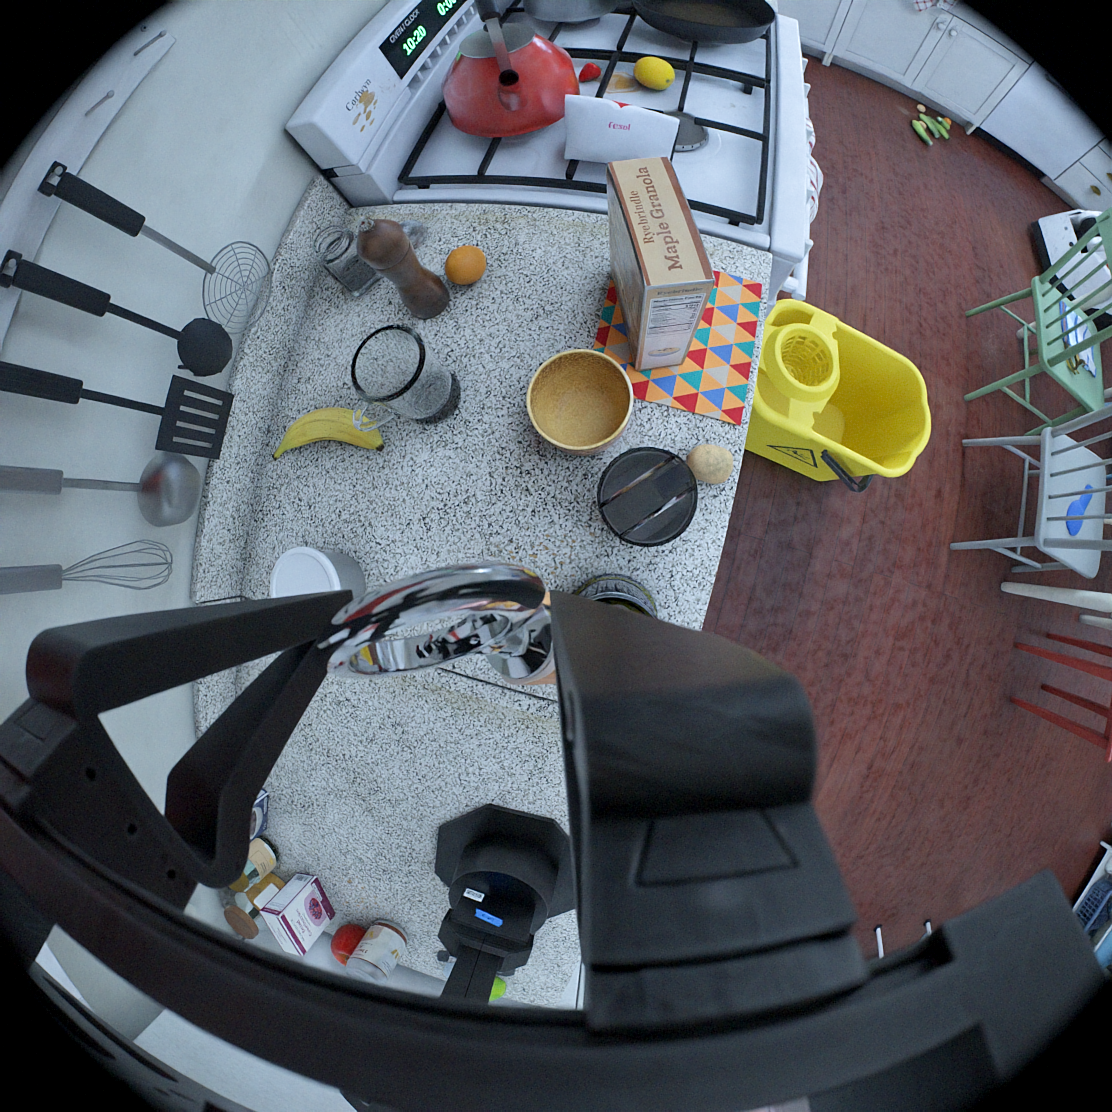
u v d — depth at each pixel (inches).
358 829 22.37
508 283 19.90
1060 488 32.54
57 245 6.34
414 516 20.93
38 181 3.93
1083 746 48.01
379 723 21.73
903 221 48.14
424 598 2.98
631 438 19.77
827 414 51.59
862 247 49.62
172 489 14.10
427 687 21.33
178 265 12.31
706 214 19.12
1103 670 30.62
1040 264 44.14
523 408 20.17
